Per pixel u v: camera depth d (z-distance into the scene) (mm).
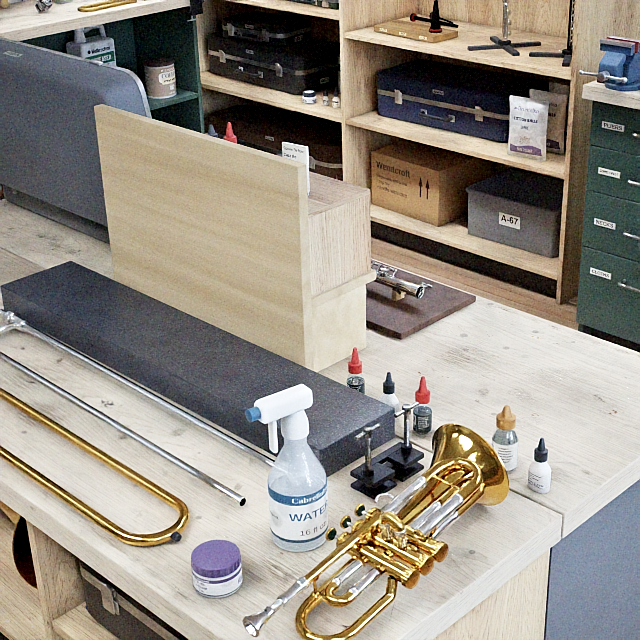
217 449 1639
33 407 1760
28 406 1731
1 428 1707
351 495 1528
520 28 4254
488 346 1896
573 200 3867
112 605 1623
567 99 4006
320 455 1541
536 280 4109
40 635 1848
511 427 1532
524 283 4153
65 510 1516
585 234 3535
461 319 1988
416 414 1638
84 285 2039
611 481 1549
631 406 1711
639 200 3359
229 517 1492
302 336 1742
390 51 4523
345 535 1358
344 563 1354
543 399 1737
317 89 4812
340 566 1396
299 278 1701
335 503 1513
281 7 4501
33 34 4097
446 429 1469
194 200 1822
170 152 1825
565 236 3898
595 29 3657
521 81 4227
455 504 1352
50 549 1671
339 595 1282
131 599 1589
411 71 4405
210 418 1703
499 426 1535
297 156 1763
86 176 2115
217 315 1883
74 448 1652
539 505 1496
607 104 3329
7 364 1857
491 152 4041
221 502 1522
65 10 4331
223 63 5060
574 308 3983
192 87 4760
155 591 1365
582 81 3692
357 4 4317
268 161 1662
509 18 4274
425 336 1934
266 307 1781
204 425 1671
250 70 4939
